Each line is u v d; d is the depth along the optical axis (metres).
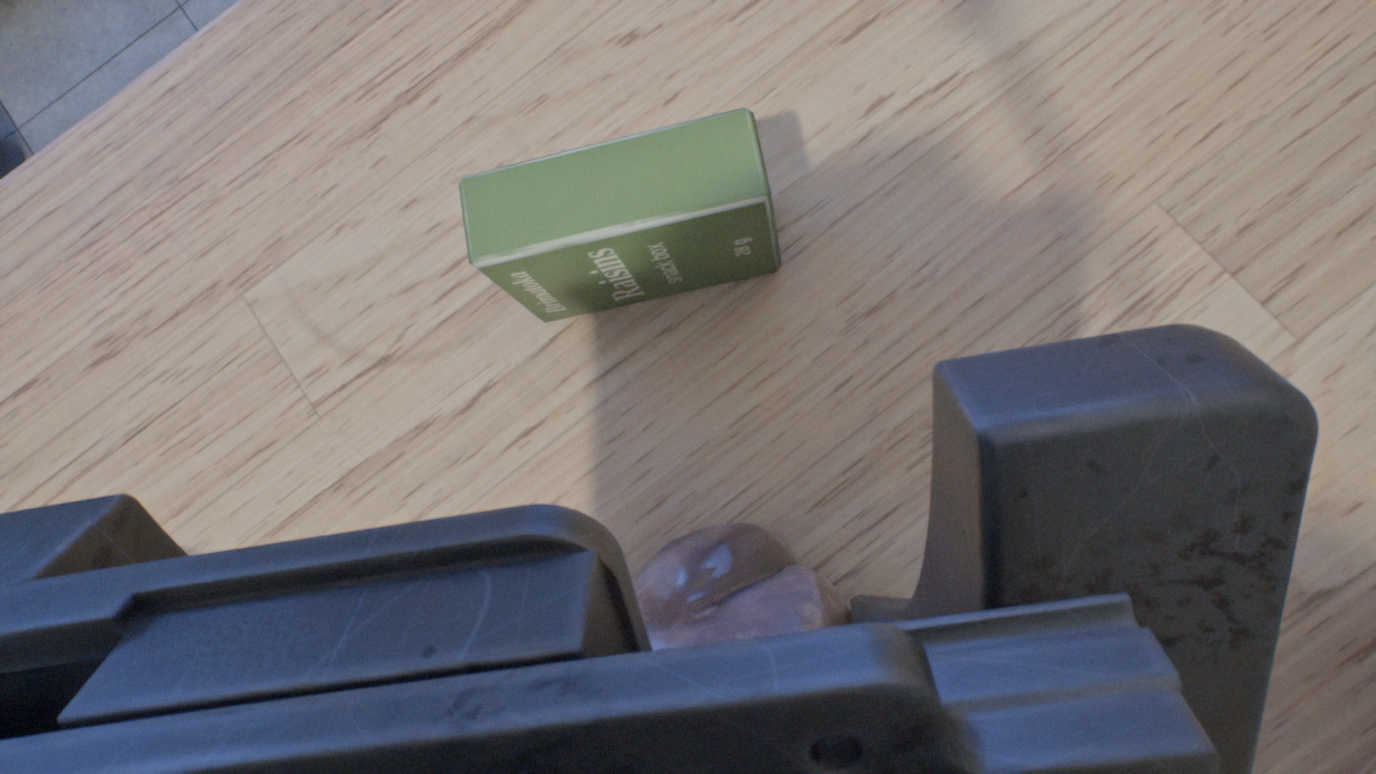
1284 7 0.195
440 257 0.215
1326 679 0.169
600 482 0.198
